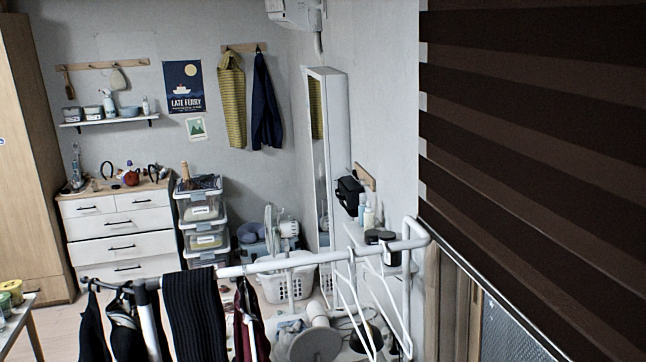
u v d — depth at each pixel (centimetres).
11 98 328.7
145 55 393.0
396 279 198.4
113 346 121.6
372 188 210.3
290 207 460.0
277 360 192.7
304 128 375.2
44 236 361.1
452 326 162.6
